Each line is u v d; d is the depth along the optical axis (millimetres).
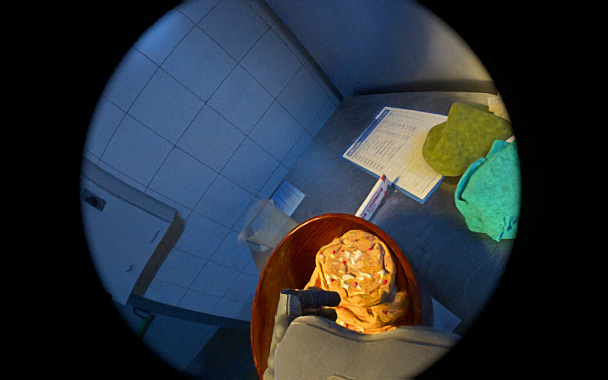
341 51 626
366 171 511
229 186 844
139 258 634
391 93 613
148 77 580
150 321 980
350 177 546
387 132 529
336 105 946
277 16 692
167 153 691
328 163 653
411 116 496
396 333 76
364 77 671
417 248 333
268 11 671
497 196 234
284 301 138
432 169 383
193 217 816
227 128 761
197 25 589
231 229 917
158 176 702
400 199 407
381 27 447
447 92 453
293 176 769
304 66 812
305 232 362
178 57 602
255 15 658
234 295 1057
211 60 653
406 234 360
